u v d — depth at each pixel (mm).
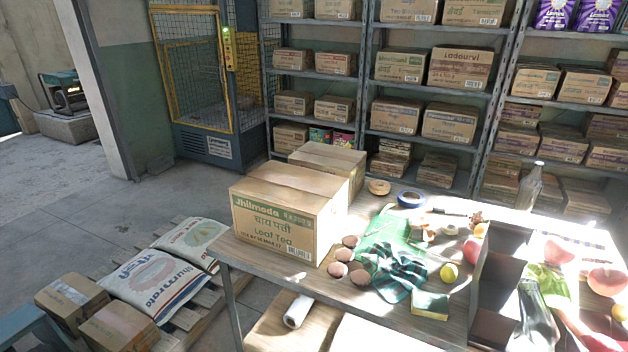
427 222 1198
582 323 820
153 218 2505
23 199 2701
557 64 2371
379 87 3046
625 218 2608
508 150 2391
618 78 2049
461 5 2136
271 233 1010
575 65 2301
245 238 1077
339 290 911
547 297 867
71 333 1449
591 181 2659
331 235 1039
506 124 2541
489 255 763
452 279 912
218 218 2524
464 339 779
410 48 2827
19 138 3890
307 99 3026
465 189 2754
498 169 2724
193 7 2561
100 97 2635
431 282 942
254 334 1409
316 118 3019
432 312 821
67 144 3752
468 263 1014
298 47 3283
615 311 818
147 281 1646
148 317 1431
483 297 753
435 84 2430
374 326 1403
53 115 3768
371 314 847
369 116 3115
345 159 1295
